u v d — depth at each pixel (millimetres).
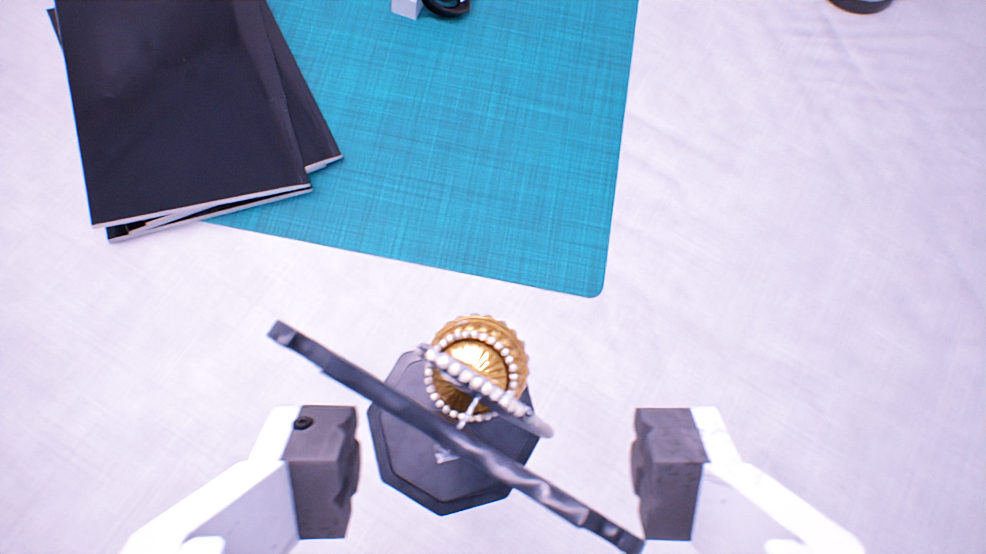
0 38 585
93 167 513
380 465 234
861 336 564
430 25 632
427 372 177
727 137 622
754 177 610
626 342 542
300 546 466
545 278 553
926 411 546
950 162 636
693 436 124
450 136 592
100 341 502
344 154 575
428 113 598
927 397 551
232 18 586
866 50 675
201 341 509
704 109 631
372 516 478
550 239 566
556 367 529
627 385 530
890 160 631
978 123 656
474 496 233
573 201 581
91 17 562
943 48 686
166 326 511
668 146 612
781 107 640
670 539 126
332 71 604
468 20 639
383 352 520
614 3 663
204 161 530
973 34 697
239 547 112
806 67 660
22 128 557
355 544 470
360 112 592
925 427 541
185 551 100
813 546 101
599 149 602
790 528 105
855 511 512
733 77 648
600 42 645
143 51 558
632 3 666
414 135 589
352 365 112
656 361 539
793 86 651
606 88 626
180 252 532
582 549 483
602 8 660
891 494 519
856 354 558
